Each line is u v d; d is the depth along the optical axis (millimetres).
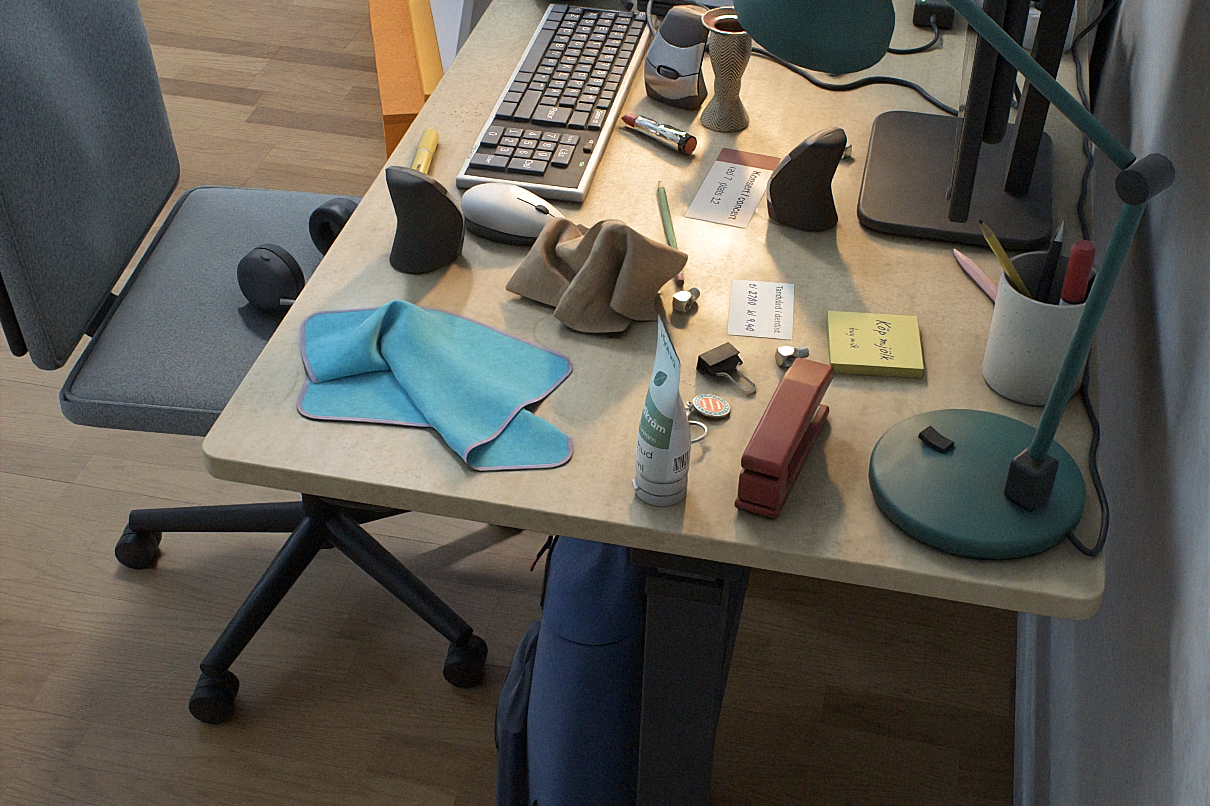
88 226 1767
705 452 1259
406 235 1434
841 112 1703
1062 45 1457
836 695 2034
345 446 1254
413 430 1271
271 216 2007
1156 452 1372
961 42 1840
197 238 1968
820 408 1290
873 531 1192
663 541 1193
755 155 1626
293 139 3108
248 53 3387
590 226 1514
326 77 3312
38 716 1978
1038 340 1275
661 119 1681
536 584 2175
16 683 2018
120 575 2171
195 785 1901
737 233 1511
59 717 1977
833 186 1582
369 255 1466
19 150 1633
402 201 1402
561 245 1411
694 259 1474
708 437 1273
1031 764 1859
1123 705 1350
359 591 2157
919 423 1263
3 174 1610
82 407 1735
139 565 2172
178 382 1748
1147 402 1453
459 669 2004
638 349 1363
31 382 2495
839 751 1964
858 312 1414
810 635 2114
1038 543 1165
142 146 1928
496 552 2222
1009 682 2059
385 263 1456
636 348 1364
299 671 2044
